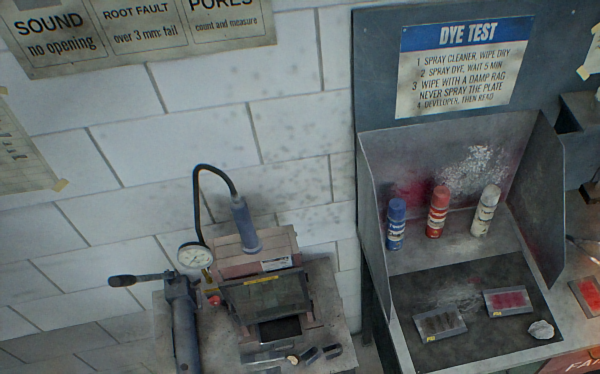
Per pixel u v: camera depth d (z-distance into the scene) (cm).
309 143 129.7
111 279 101.1
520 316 152.4
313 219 158.5
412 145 137.0
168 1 88.1
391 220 146.2
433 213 151.8
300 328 159.1
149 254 151.9
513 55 117.9
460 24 106.8
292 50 104.7
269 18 96.3
